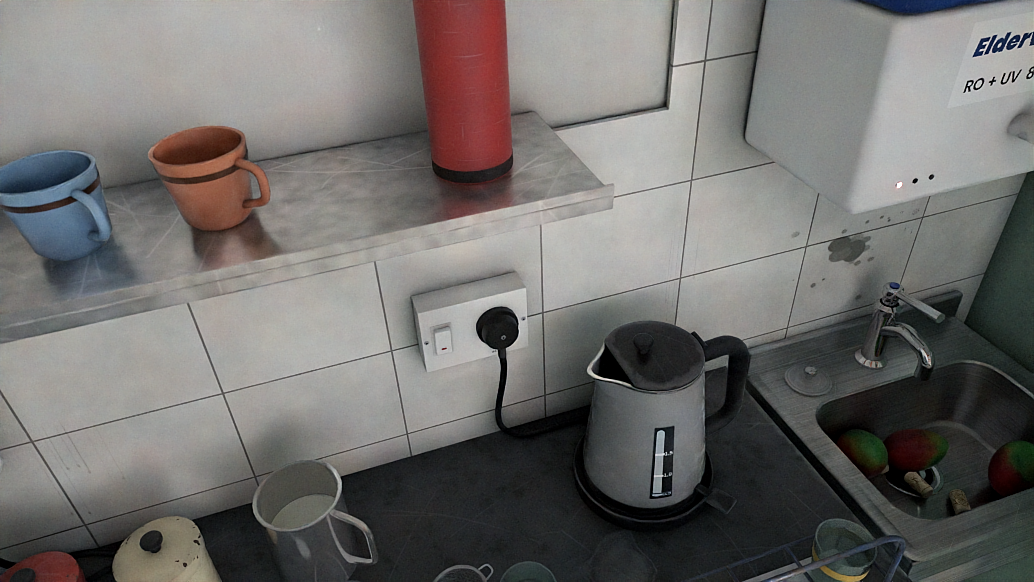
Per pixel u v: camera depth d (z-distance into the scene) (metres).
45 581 0.763
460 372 0.970
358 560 0.859
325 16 0.682
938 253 1.160
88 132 0.672
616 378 0.963
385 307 0.872
